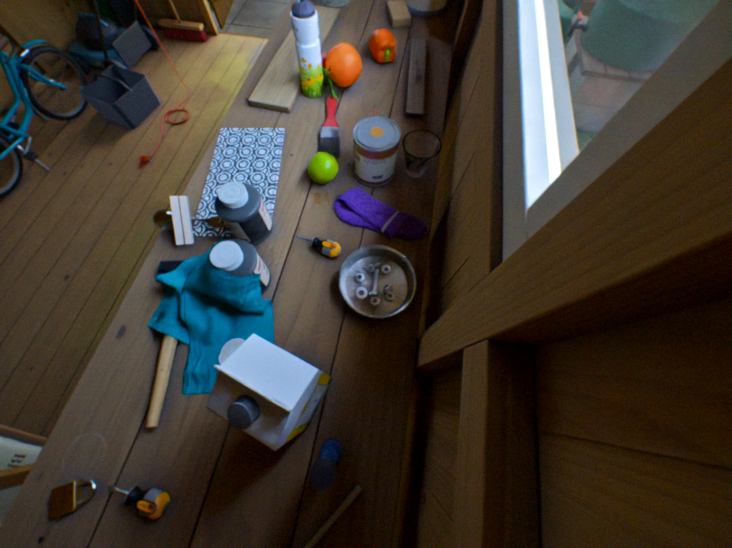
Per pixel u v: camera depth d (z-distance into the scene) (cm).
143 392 52.1
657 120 13.2
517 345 24.6
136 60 218.5
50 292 151.5
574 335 19.3
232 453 48.3
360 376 53.2
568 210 16.6
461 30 86.4
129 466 47.5
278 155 74.2
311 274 61.4
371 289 58.8
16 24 196.2
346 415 50.6
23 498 45.7
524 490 20.4
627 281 11.9
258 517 44.9
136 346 55.3
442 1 97.9
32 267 157.2
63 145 193.5
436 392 51.7
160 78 221.3
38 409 129.1
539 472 20.9
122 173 183.7
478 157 38.5
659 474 12.9
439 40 95.0
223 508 45.3
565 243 16.3
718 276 10.3
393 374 53.4
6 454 105.3
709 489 11.0
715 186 9.1
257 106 81.4
